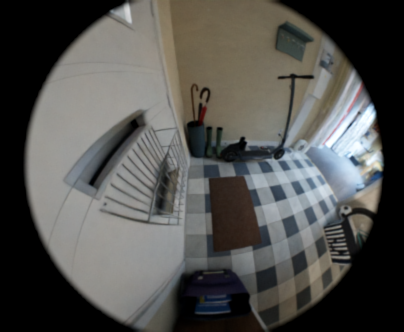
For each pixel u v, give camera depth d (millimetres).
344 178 647
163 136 424
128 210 171
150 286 120
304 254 320
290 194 756
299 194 732
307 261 263
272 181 901
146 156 276
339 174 740
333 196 555
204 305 157
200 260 478
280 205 702
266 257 423
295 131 1017
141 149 249
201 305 157
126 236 138
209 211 755
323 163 988
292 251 385
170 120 518
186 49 427
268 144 1338
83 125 71
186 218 718
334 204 483
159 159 377
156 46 201
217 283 267
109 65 75
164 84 379
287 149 1286
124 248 118
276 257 399
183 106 885
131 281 82
